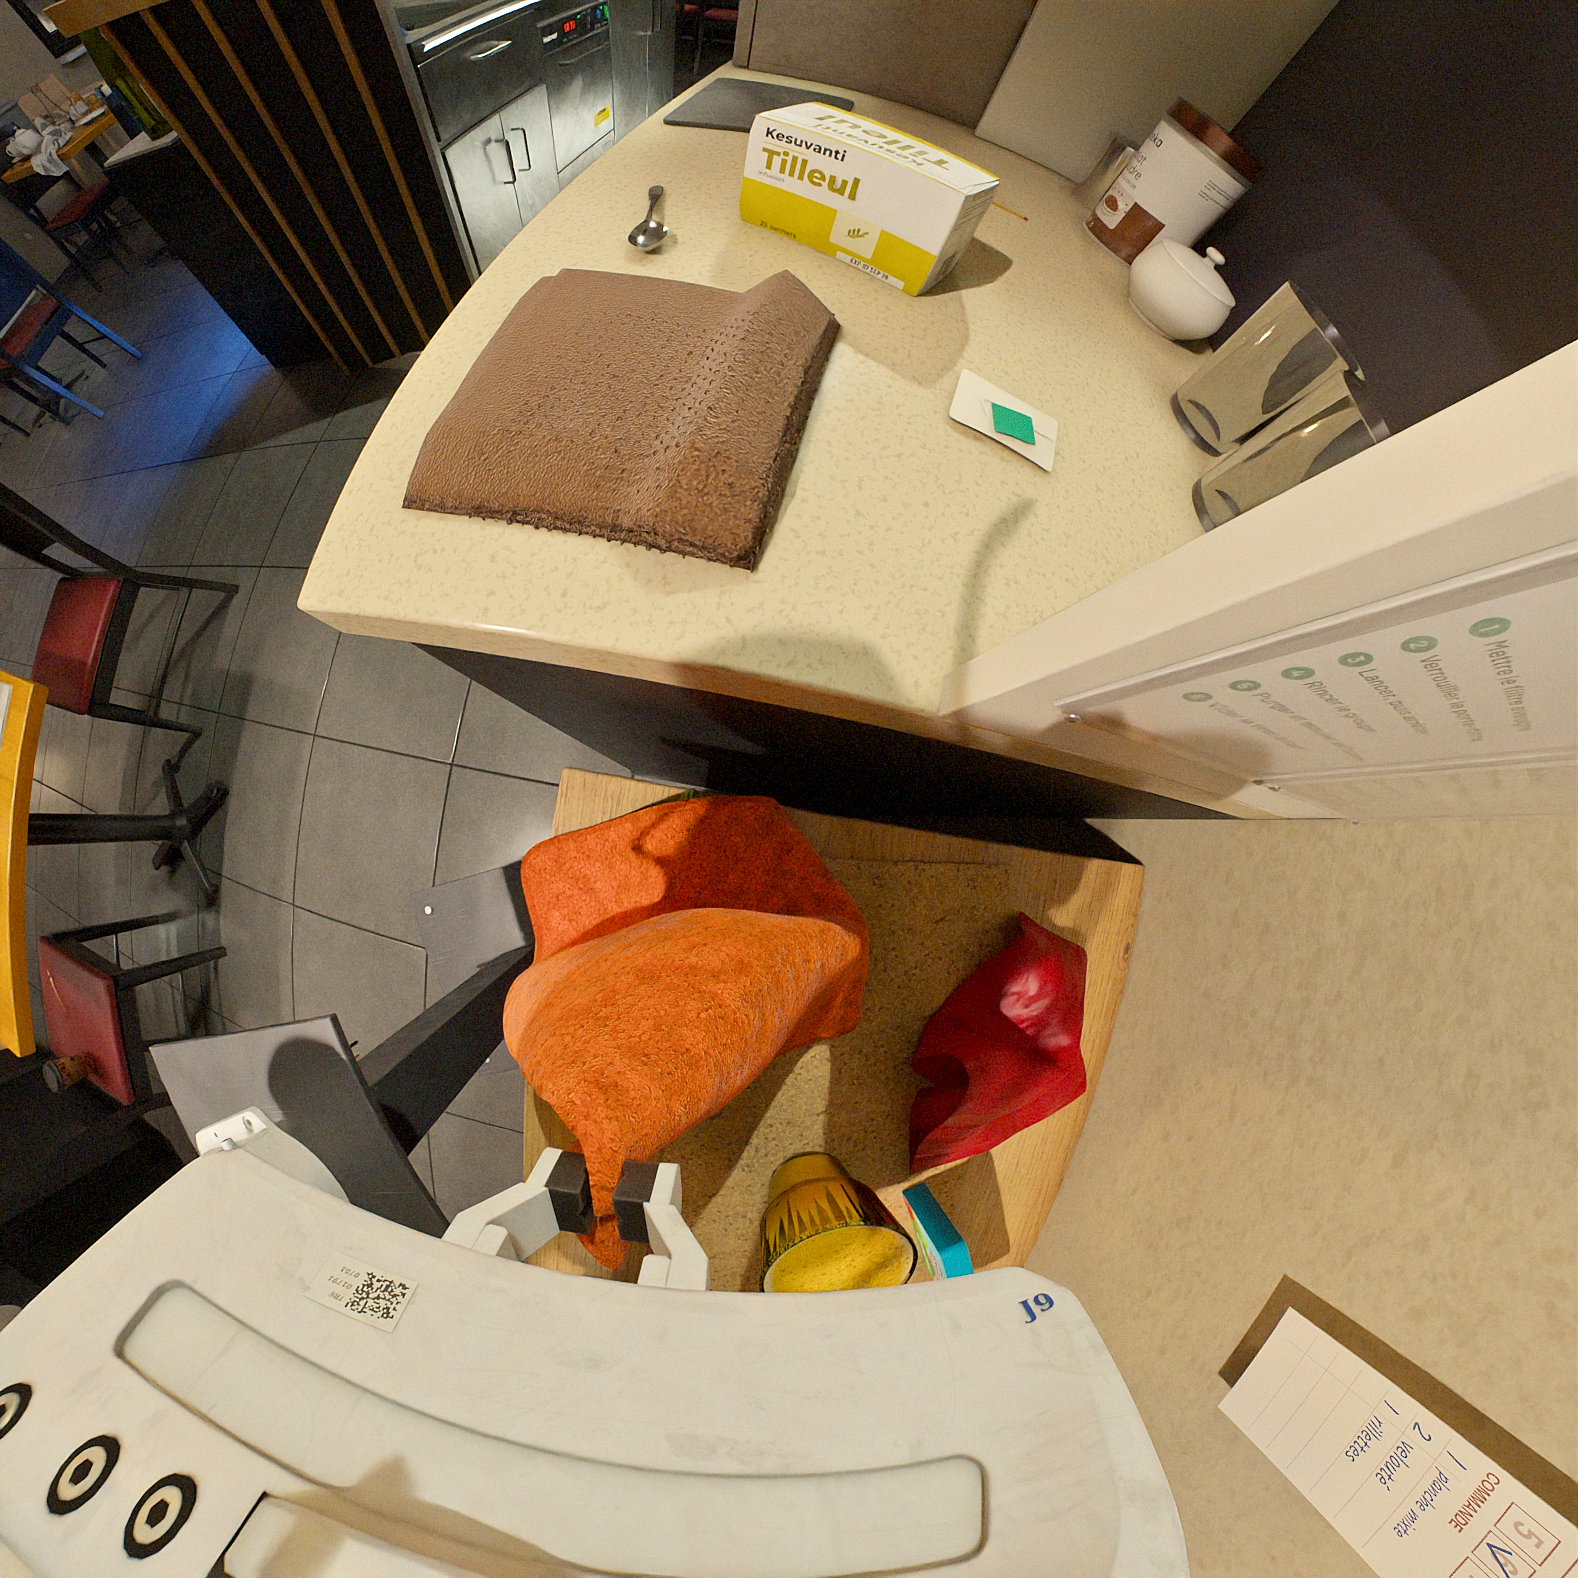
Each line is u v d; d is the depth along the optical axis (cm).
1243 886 27.0
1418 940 13.5
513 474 16.5
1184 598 8.1
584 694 26.7
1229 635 7.9
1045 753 21.8
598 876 28.5
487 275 17.0
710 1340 5.4
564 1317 5.3
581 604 17.4
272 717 99.0
